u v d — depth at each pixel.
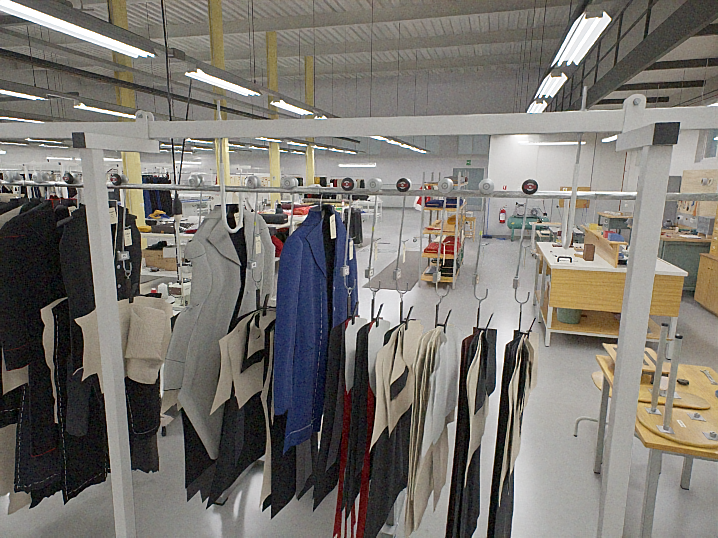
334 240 2.028
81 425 2.278
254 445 2.075
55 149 24.283
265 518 2.563
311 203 13.180
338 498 1.906
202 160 27.855
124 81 9.142
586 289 4.909
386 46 17.541
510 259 10.390
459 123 1.508
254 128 1.704
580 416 3.677
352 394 1.782
